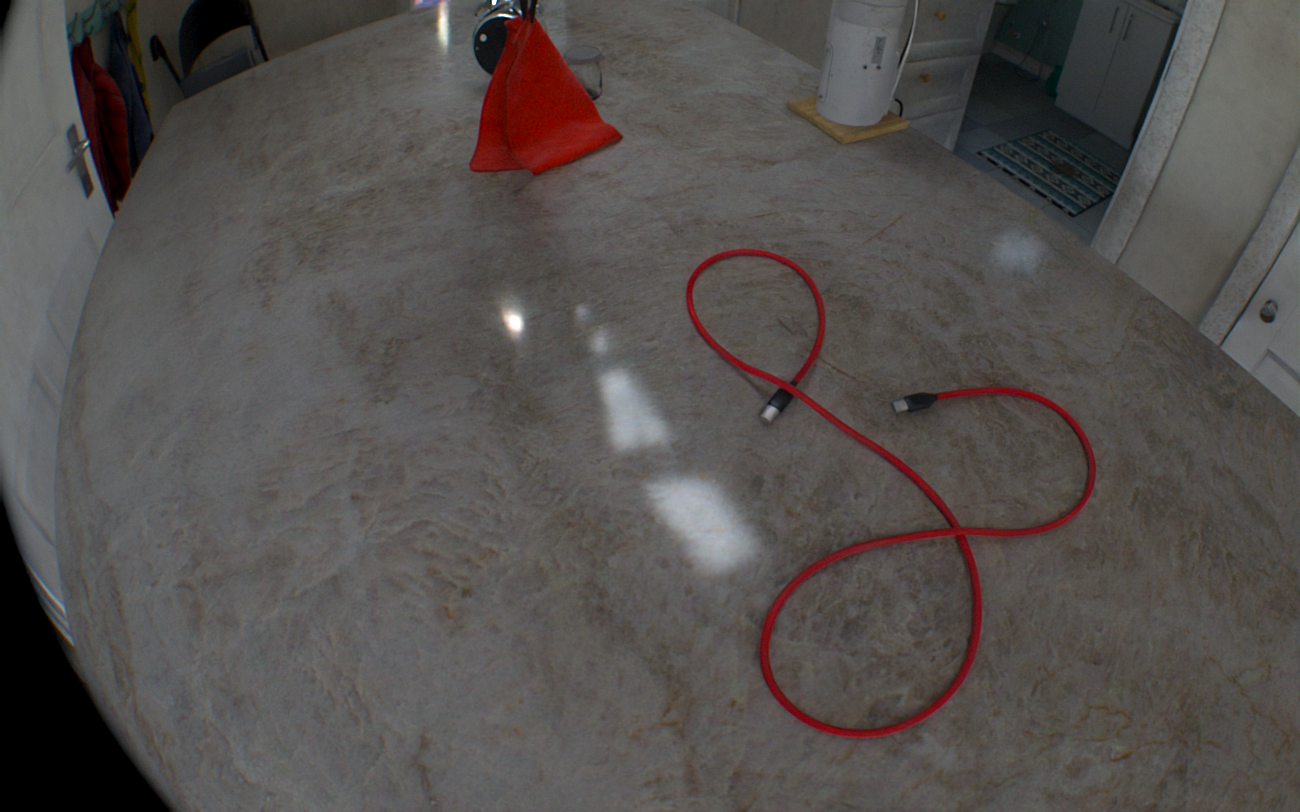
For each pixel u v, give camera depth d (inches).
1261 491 17.43
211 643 6.37
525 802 7.65
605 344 18.90
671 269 22.12
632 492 15.12
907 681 12.10
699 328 19.89
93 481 6.44
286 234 19.24
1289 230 35.59
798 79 36.81
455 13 41.88
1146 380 21.35
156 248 15.78
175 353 12.63
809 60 70.29
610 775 8.91
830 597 13.75
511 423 15.85
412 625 10.24
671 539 14.29
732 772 9.64
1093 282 25.63
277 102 28.02
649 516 14.67
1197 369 22.22
